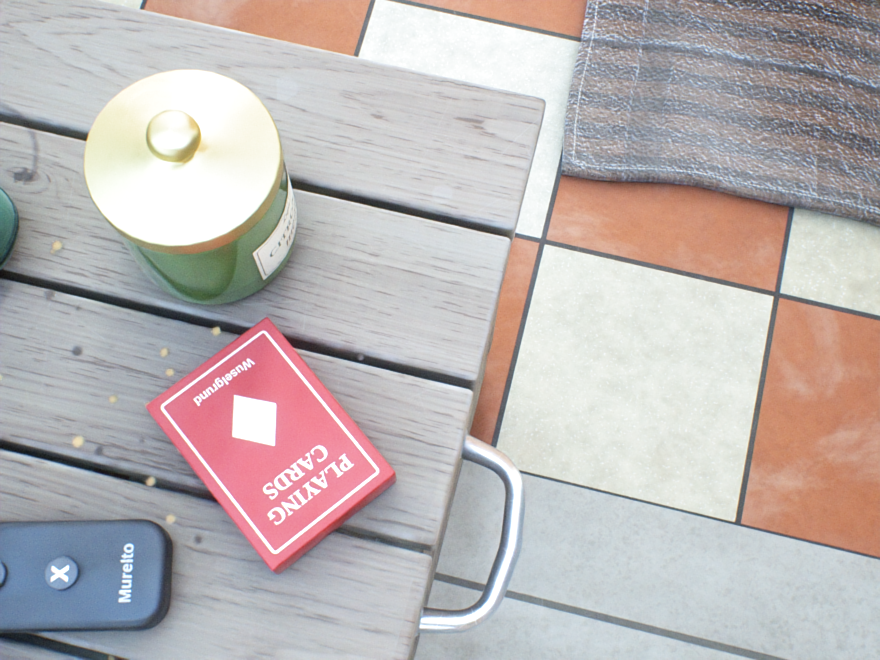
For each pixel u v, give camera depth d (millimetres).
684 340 992
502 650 914
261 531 504
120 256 564
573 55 1075
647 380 981
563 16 1088
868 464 961
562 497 951
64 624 495
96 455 534
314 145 583
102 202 481
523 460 959
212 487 510
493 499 950
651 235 1021
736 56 1070
